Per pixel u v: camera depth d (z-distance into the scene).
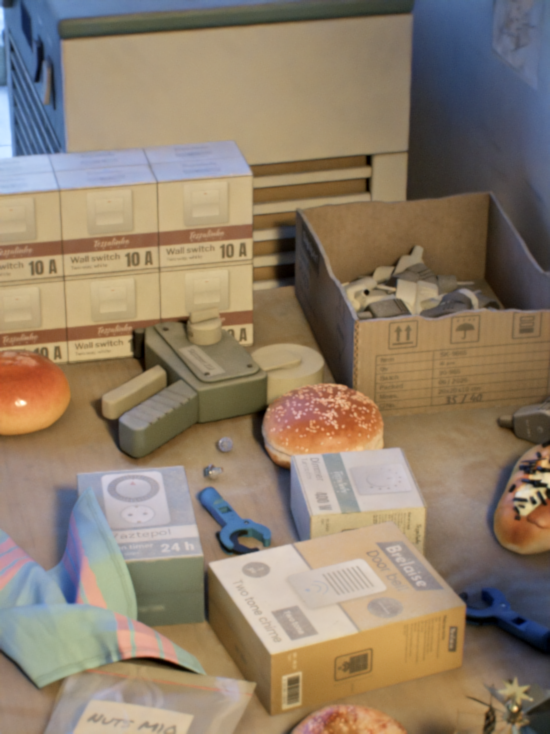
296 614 1.319
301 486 1.480
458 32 2.020
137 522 1.416
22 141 2.279
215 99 1.894
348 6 1.881
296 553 1.387
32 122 2.143
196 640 1.384
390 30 1.908
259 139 1.926
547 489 1.478
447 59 2.065
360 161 1.981
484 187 1.998
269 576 1.361
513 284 1.827
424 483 1.580
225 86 1.890
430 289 1.806
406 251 1.897
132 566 1.370
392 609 1.325
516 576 1.459
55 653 1.333
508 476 1.591
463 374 1.676
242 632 1.330
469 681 1.341
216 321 1.711
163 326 1.741
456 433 1.655
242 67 1.886
